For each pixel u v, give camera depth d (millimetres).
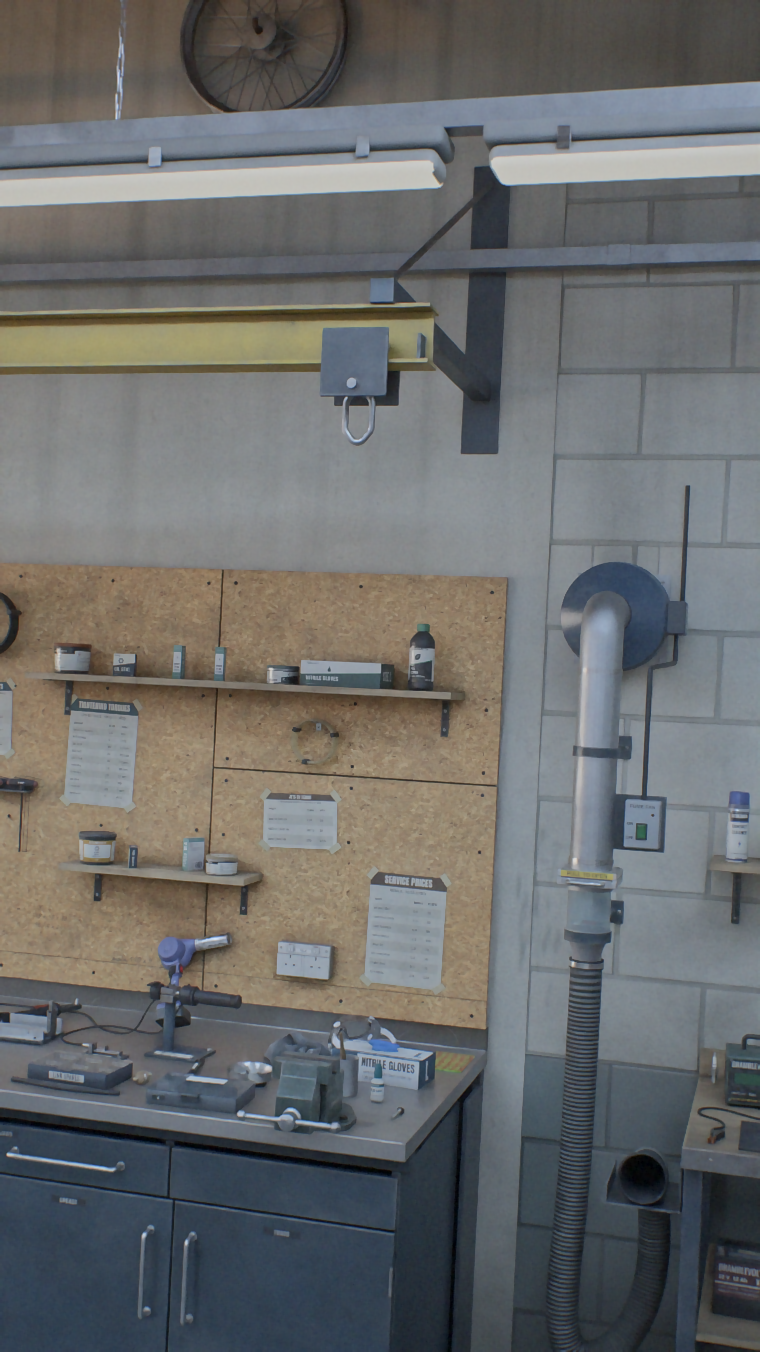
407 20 4081
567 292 3951
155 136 2808
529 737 3955
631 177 2623
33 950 4287
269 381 4167
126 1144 3325
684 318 3869
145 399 4266
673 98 2554
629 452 3901
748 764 3806
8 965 4307
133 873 4047
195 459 4222
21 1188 3392
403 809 4005
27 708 4306
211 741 4154
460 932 3958
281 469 4153
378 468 4079
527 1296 3930
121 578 4236
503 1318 3944
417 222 4063
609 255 3871
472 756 3958
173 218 4253
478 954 3944
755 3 3836
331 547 4110
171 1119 3261
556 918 3928
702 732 3838
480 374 3855
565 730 3932
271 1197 3233
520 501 3973
